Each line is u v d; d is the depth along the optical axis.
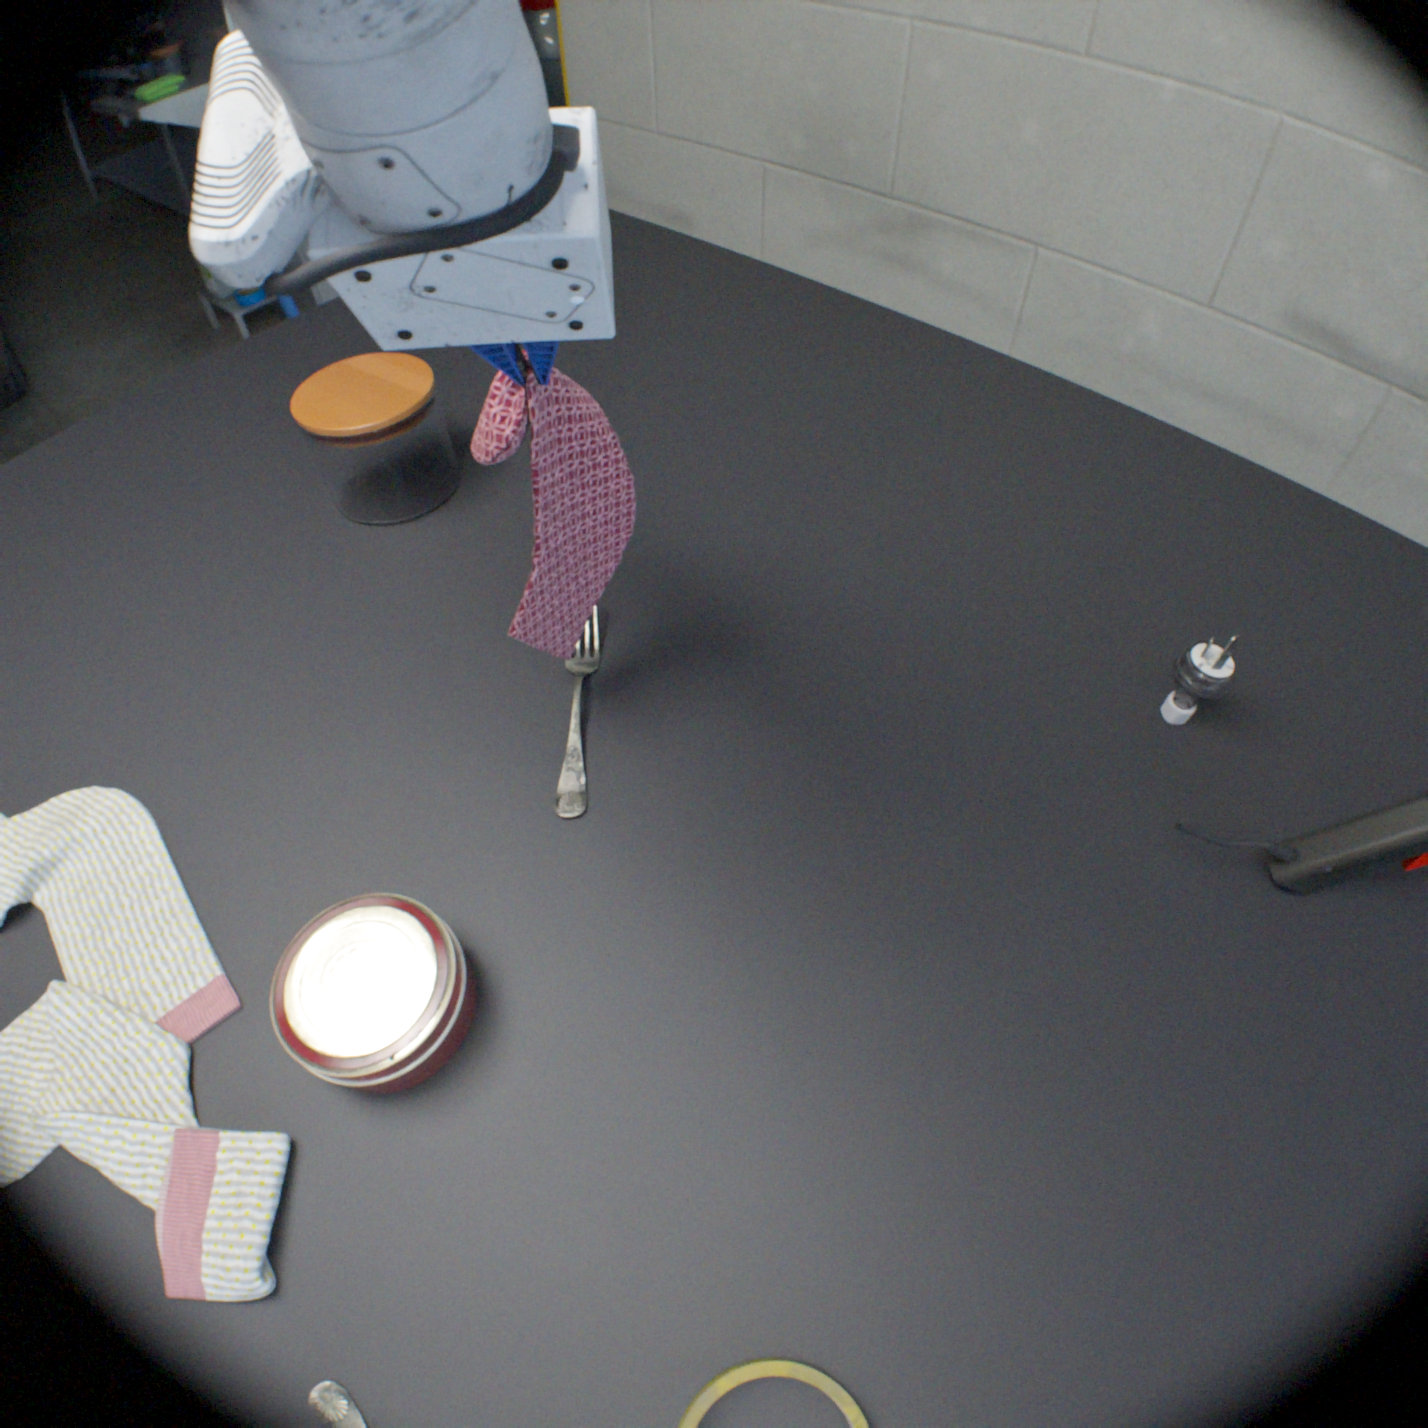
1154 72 0.678
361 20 0.148
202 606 0.629
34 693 0.569
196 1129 0.375
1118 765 0.546
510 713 0.566
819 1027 0.434
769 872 0.492
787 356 0.882
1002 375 0.867
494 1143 0.393
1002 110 0.794
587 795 0.525
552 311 0.305
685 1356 0.335
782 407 0.817
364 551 0.672
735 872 0.492
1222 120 0.667
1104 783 0.536
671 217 1.191
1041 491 0.737
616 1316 0.345
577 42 1.081
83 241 3.507
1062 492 0.737
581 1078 0.415
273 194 0.214
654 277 1.006
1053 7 0.694
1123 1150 0.392
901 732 0.561
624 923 0.470
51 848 0.467
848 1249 0.365
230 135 0.212
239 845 0.495
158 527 0.693
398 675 0.586
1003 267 0.910
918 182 0.910
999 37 0.747
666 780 0.533
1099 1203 0.376
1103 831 0.513
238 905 0.469
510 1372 0.327
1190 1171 0.384
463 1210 0.372
